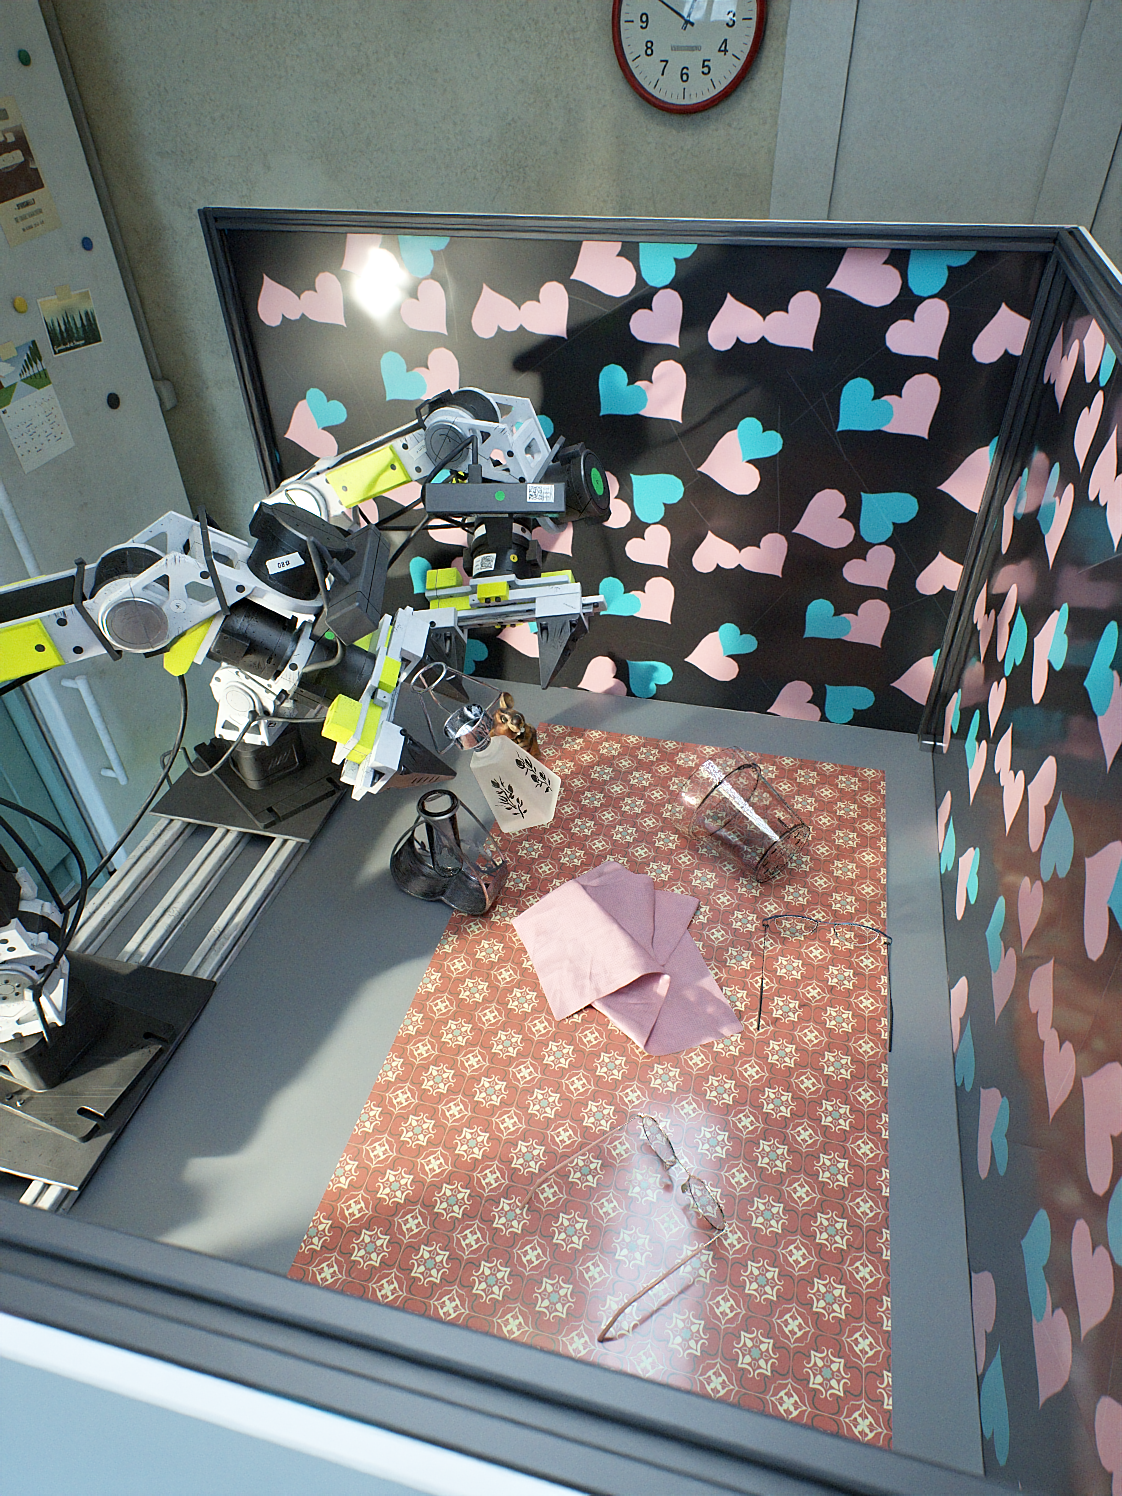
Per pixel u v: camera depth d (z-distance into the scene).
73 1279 0.198
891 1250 0.813
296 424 1.304
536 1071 0.951
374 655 0.779
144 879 1.155
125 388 2.080
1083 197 1.552
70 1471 0.252
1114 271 0.807
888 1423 0.716
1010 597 0.996
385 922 1.109
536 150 1.873
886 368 1.072
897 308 1.032
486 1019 1.001
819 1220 0.832
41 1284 0.193
